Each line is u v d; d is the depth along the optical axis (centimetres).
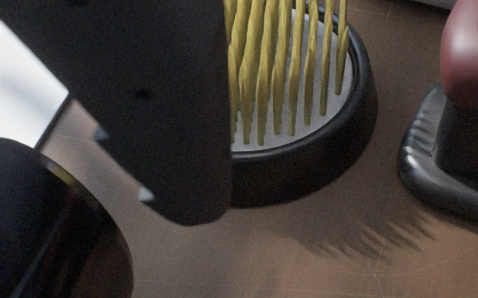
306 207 14.0
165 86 5.3
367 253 13.2
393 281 12.7
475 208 13.0
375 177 14.4
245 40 14.9
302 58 15.4
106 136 6.0
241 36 14.0
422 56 16.7
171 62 5.2
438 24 17.5
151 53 5.1
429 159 13.6
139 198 6.8
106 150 6.1
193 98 5.5
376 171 14.5
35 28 5.1
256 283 12.9
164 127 5.7
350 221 13.7
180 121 5.6
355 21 17.8
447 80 11.3
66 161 15.2
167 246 13.6
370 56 16.9
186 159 6.0
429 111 14.5
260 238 13.5
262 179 13.5
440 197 13.3
